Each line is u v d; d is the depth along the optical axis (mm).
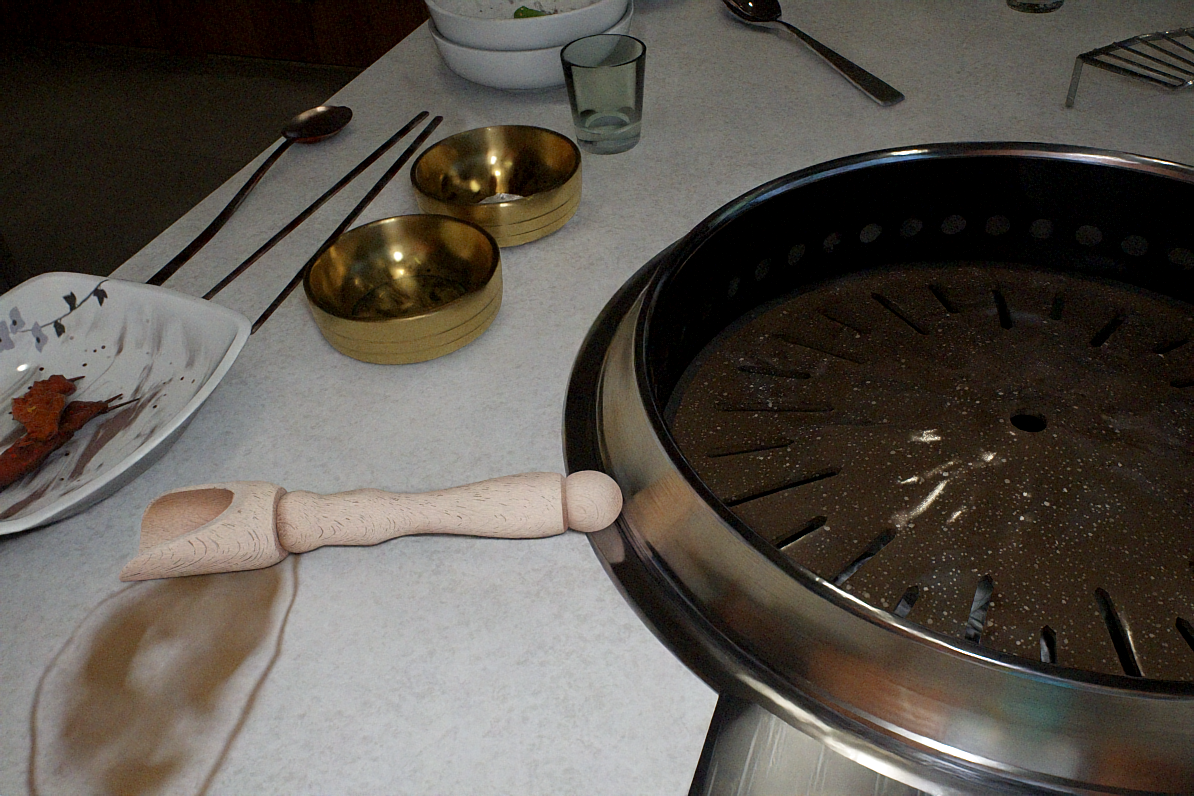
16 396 450
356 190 592
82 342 467
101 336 468
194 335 450
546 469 406
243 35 2646
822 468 429
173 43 2744
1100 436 421
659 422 372
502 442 420
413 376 457
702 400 483
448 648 344
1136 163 493
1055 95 623
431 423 432
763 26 737
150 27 2735
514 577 365
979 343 478
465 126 646
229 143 2332
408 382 454
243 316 436
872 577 388
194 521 385
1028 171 516
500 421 430
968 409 438
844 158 512
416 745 317
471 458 414
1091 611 367
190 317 452
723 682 323
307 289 455
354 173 602
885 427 437
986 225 552
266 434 434
